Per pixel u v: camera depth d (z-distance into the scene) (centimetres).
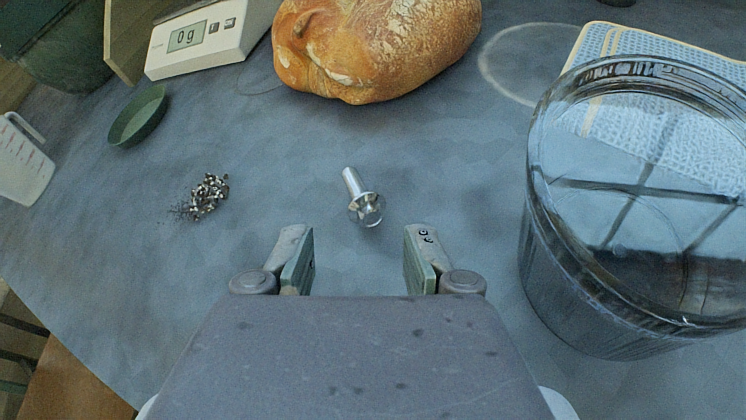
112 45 44.9
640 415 12.9
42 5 39.5
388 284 20.6
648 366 13.9
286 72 30.2
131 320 24.7
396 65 24.0
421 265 11.5
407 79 25.4
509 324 17.4
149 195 32.3
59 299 29.2
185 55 41.7
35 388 78.3
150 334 23.5
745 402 11.0
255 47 41.7
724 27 23.0
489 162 22.9
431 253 12.2
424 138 25.5
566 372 15.3
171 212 29.7
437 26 23.6
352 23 23.7
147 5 49.1
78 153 45.8
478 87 26.7
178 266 26.1
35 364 129.5
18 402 132.0
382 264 21.4
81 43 48.7
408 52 23.6
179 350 22.0
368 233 22.7
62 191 41.3
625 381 14.0
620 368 14.4
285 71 30.3
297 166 27.7
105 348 24.0
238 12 38.1
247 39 39.2
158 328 23.5
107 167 39.1
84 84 56.2
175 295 24.7
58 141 53.5
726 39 22.2
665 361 13.7
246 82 37.3
